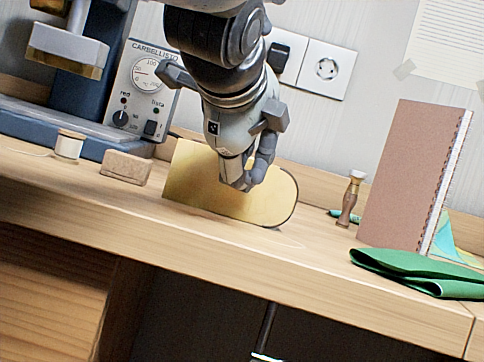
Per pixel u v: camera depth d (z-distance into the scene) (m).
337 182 1.390
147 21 1.405
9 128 1.038
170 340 1.444
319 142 1.417
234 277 0.734
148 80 1.244
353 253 0.829
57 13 1.272
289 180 0.896
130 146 1.071
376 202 1.053
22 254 0.775
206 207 0.891
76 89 1.262
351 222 1.297
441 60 1.404
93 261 0.775
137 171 0.931
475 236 1.394
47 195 0.731
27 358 0.782
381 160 1.066
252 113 0.715
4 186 0.731
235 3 0.253
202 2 0.247
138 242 0.733
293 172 1.390
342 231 1.116
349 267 0.795
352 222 1.283
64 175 0.836
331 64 1.404
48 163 0.893
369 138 1.415
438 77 1.406
